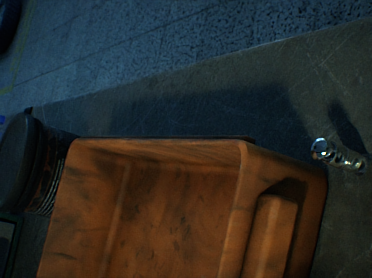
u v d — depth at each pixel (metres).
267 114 0.423
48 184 0.610
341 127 0.360
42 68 3.830
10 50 4.677
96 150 0.538
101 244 0.545
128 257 0.518
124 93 0.627
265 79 0.435
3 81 4.587
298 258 0.339
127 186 0.553
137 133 0.578
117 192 0.553
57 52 3.663
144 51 2.645
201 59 2.225
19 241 0.771
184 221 0.462
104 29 3.117
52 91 3.536
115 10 3.065
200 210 0.449
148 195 0.518
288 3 1.879
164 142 0.395
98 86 2.970
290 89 0.409
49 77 3.657
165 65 2.446
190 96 0.516
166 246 0.473
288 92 0.410
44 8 4.195
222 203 0.429
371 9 1.569
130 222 0.531
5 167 0.636
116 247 0.540
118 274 0.524
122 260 0.525
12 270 0.765
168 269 0.462
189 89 0.520
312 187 0.344
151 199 0.512
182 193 0.475
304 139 0.384
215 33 2.193
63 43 3.615
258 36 1.965
